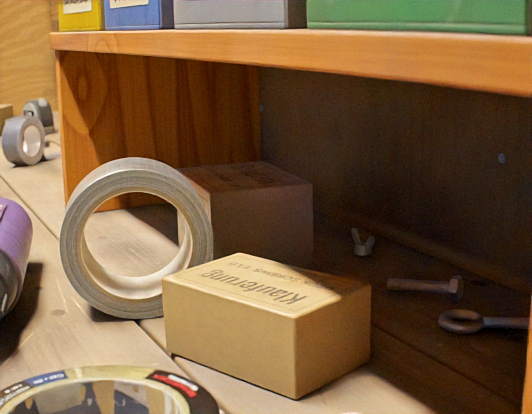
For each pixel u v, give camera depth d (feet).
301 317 1.442
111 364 1.648
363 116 2.527
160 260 2.356
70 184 2.881
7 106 5.149
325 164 2.776
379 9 1.058
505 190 1.989
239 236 2.107
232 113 3.112
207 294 1.575
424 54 0.945
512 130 1.937
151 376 1.219
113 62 2.863
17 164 3.969
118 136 2.927
